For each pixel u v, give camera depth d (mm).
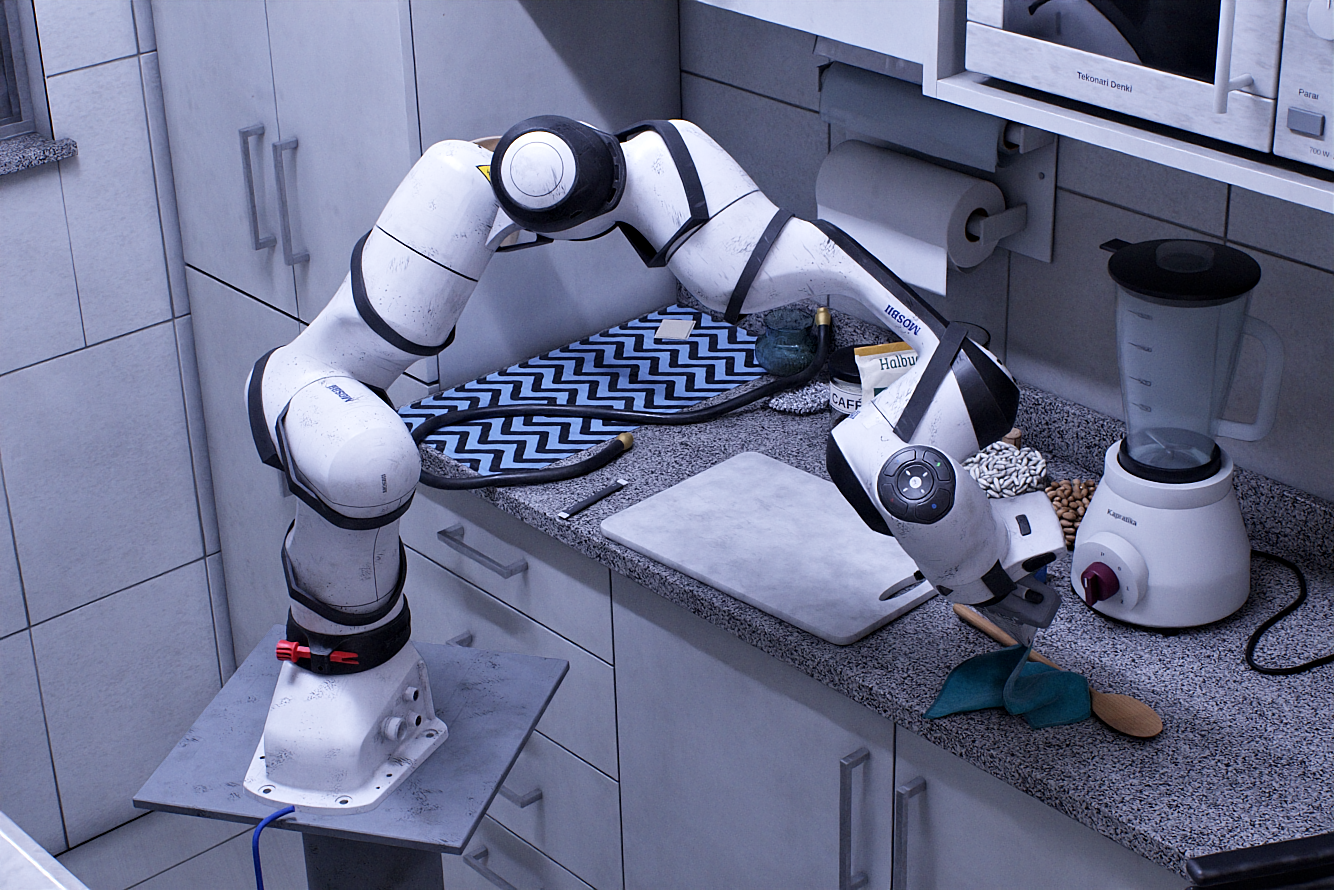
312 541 2216
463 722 2384
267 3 3035
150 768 3718
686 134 2132
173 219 3419
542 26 2974
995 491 2705
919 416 2081
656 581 2616
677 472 2825
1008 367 2876
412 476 2156
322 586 2247
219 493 3598
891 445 2056
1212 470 2436
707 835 2739
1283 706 2334
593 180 2087
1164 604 2442
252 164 3198
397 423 2157
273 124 3121
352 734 2251
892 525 2034
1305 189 1976
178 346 3497
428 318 2176
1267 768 2239
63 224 3300
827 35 2450
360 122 2959
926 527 2015
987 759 2288
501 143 2097
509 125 2990
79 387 3404
